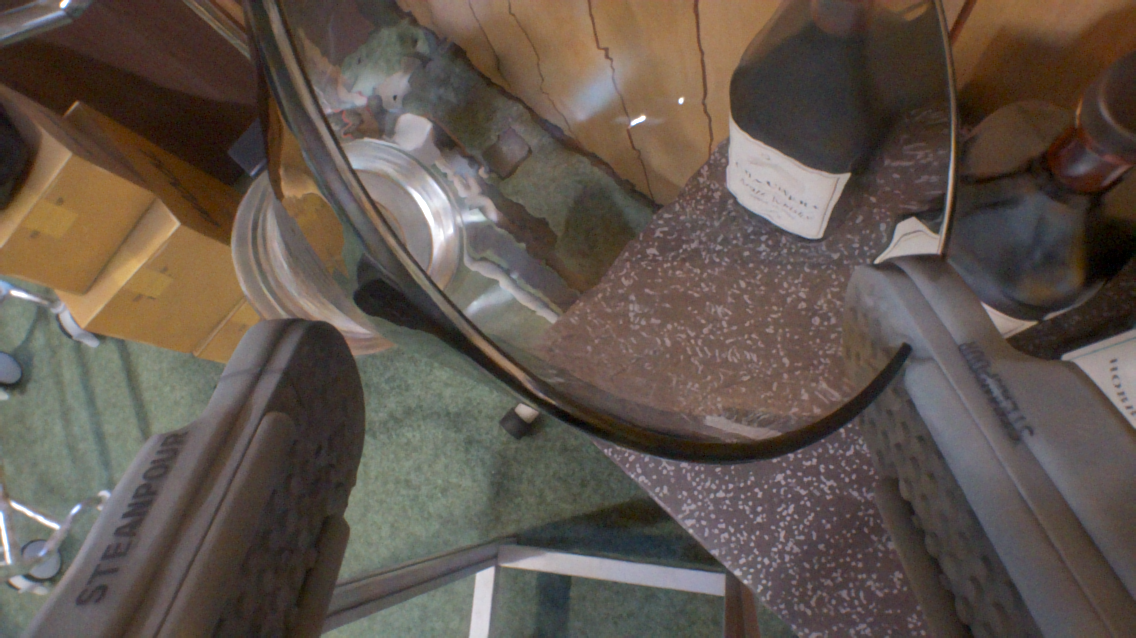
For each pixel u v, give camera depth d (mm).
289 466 90
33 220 1009
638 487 1368
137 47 1358
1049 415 69
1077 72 393
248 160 1207
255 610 79
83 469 1699
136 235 1147
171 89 1466
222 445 81
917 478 86
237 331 1395
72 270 1103
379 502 1493
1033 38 396
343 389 108
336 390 106
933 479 81
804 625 430
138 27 1335
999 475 65
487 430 1469
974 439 69
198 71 1484
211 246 1207
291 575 87
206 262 1224
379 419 1535
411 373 1541
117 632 63
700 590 1171
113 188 1080
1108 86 223
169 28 1380
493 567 1265
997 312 321
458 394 1503
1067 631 55
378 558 1467
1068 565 58
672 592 1312
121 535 71
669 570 1190
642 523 1352
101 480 1679
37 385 1790
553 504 1402
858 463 442
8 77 1228
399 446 1510
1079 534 59
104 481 1676
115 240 1133
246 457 80
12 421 1784
